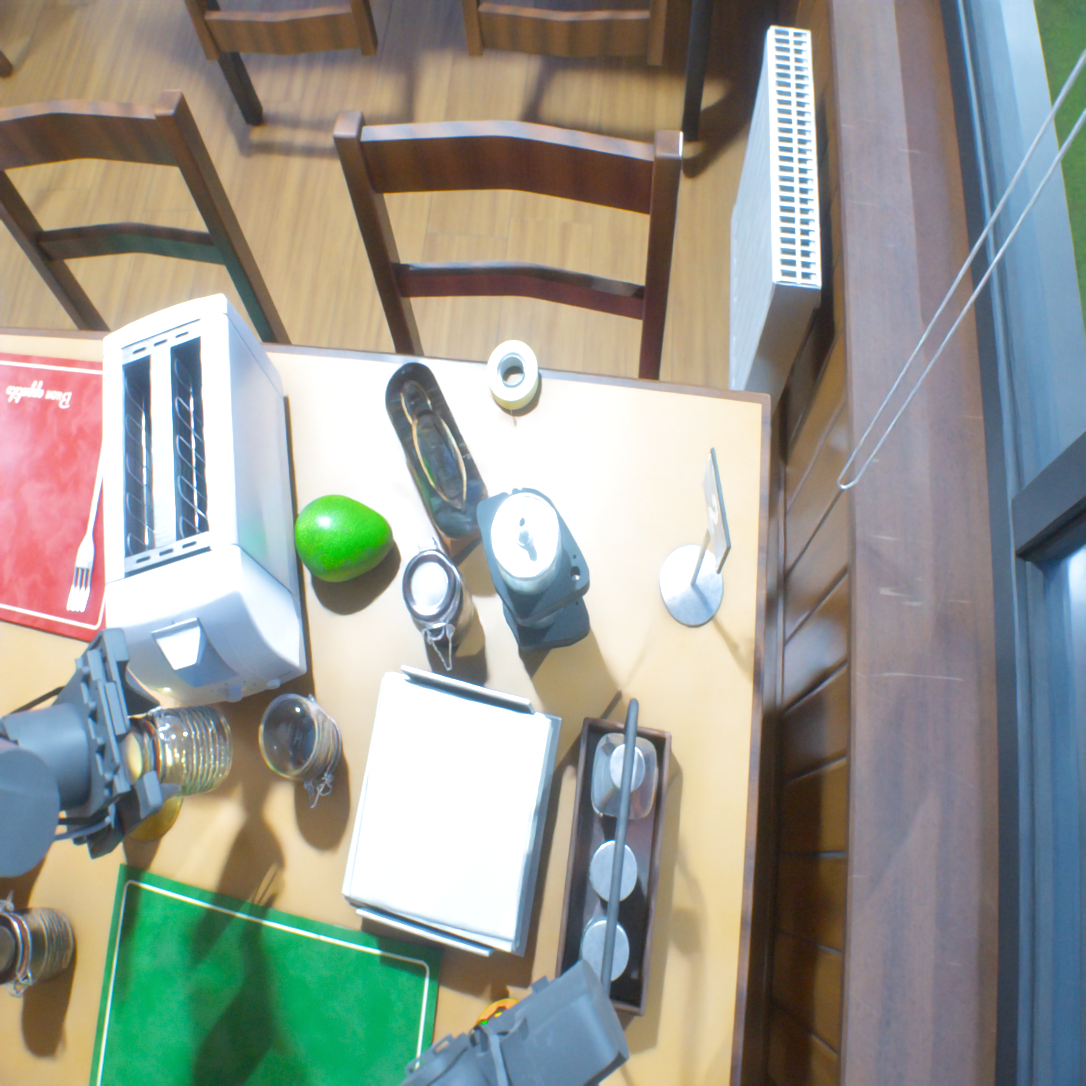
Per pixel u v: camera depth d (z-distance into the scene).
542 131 0.822
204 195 0.953
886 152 1.086
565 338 1.710
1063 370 0.981
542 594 0.654
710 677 0.789
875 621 0.932
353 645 0.816
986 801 0.873
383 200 0.931
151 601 0.647
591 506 0.837
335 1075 0.713
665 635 0.801
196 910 0.755
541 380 0.874
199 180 0.933
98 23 2.045
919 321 1.021
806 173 1.139
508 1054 0.448
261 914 0.752
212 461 0.675
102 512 0.863
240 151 1.888
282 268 1.796
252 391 0.760
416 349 1.133
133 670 0.677
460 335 1.726
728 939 0.729
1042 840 0.800
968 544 0.946
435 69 1.908
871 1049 0.819
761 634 0.797
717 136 1.814
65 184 1.910
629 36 1.414
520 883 0.704
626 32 1.406
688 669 0.792
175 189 1.875
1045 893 0.787
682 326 1.702
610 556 0.824
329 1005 0.729
